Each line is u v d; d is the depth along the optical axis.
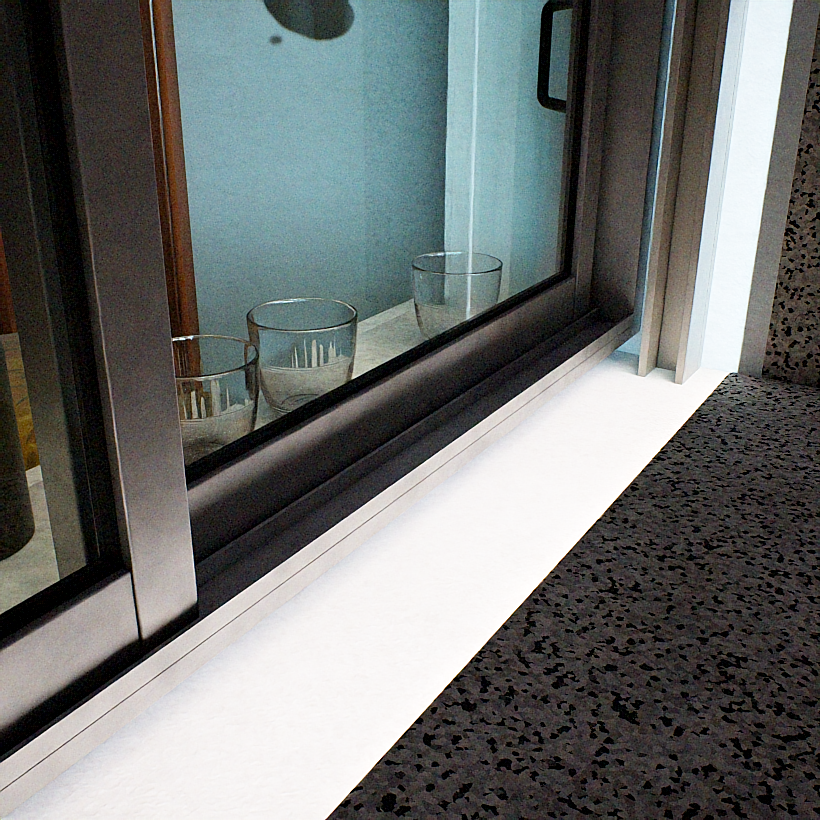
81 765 0.427
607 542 0.607
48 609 0.381
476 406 0.718
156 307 0.386
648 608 0.540
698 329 0.872
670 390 0.854
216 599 0.482
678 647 0.507
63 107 0.335
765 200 0.828
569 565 0.582
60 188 0.345
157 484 0.410
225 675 0.486
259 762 0.429
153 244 0.378
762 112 0.805
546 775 0.421
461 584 0.564
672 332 0.888
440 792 0.412
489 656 0.499
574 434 0.765
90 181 0.345
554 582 0.565
